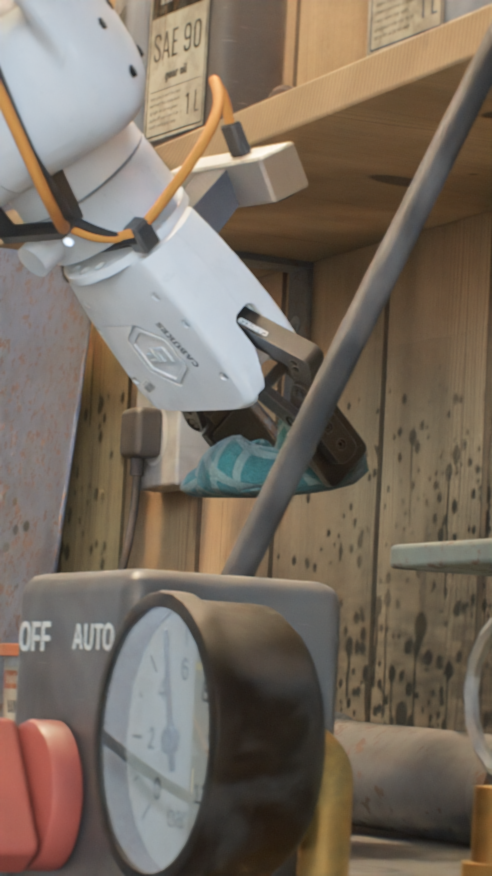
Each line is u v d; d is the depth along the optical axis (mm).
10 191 1129
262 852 511
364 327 649
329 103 1328
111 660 547
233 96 1604
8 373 2099
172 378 1267
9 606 1996
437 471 1599
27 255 1214
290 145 1253
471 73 686
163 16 1666
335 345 648
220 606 524
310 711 509
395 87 1265
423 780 1298
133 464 1921
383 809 1340
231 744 497
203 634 506
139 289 1222
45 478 1975
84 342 1953
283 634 519
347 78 1312
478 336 1568
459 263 1598
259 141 1405
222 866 511
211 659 502
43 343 2036
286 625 522
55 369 2000
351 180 1496
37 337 2051
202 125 1608
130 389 2075
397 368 1659
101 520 2100
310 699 510
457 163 1433
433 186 669
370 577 1668
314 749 507
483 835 471
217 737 496
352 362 647
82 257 1217
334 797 537
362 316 650
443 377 1603
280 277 1835
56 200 1153
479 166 1438
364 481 1688
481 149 1394
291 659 513
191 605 515
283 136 1388
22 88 1090
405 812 1319
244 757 500
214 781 496
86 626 599
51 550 1935
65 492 1935
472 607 1544
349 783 540
